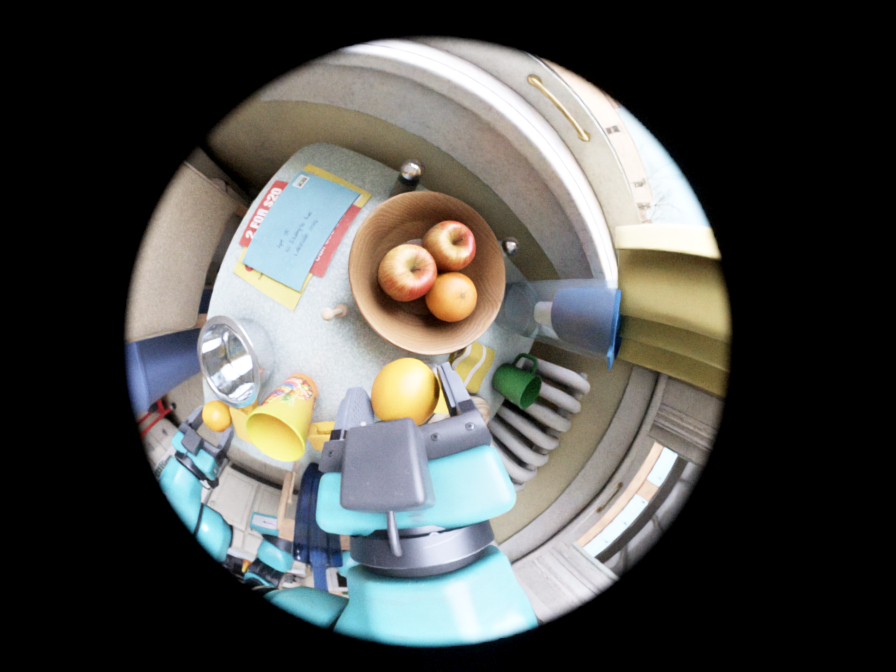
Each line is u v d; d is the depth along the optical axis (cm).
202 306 30.8
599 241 14.3
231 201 14.3
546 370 41.0
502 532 33.7
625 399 25.7
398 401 12.2
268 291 17.9
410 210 18.8
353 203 19.5
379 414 13.0
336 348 24.4
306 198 15.9
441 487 5.2
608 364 14.0
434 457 6.5
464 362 32.4
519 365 41.3
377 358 27.2
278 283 18.4
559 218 16.9
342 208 18.7
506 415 45.8
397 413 12.3
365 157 17.2
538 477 38.9
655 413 14.4
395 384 12.6
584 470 26.9
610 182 8.5
